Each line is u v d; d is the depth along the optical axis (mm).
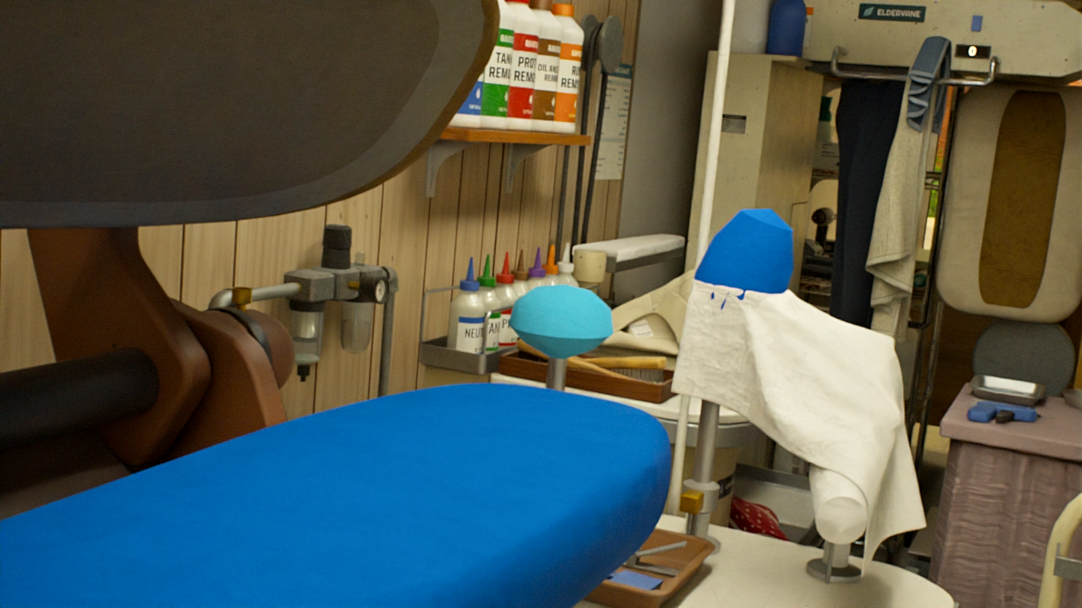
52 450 1049
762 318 1508
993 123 3212
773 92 3030
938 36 2839
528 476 898
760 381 1463
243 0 861
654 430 1094
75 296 1107
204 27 849
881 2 3004
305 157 1077
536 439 996
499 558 759
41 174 824
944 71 2902
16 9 708
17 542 684
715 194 3064
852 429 1384
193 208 996
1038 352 3429
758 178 3021
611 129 2760
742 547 1642
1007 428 2364
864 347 1509
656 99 3007
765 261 1512
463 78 1210
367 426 987
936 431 5690
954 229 3280
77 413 994
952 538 2416
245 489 798
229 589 644
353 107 1081
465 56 1179
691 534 1613
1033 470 2352
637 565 1521
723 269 1528
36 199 838
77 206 878
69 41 758
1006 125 3199
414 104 1167
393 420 1014
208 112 921
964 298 3290
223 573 661
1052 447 2307
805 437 1394
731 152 3036
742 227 1526
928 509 4453
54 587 623
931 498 4596
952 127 3295
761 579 1531
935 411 5240
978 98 3223
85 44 771
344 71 1029
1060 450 2301
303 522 746
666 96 3070
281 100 985
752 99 3000
